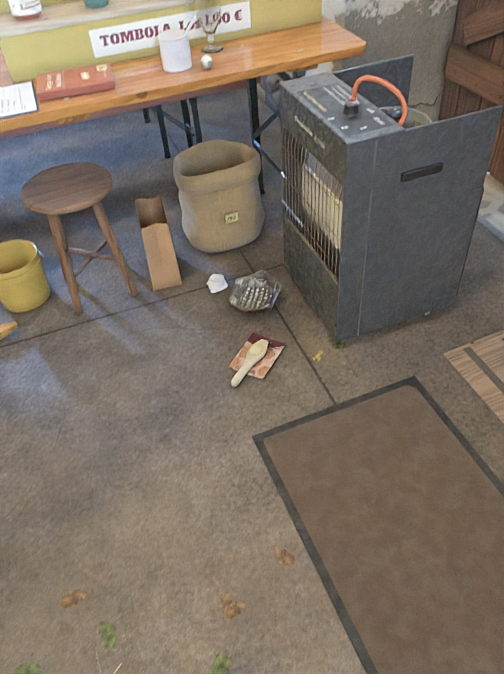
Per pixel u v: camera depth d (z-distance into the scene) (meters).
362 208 1.481
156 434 1.681
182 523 1.477
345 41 1.727
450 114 2.608
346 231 1.513
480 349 1.824
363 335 1.912
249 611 1.312
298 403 1.728
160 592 1.356
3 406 1.796
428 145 1.423
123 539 1.456
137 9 1.652
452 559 1.359
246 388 1.783
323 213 1.694
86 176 1.895
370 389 1.748
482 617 1.264
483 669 1.193
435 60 2.487
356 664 1.221
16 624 1.326
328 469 1.552
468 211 1.632
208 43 1.789
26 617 1.335
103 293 2.159
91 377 1.859
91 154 2.968
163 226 1.981
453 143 1.447
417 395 1.712
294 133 1.617
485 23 2.205
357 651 1.236
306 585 1.345
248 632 1.280
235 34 1.800
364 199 1.463
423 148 1.423
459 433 1.611
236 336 1.949
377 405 1.694
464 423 1.637
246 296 2.084
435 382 1.750
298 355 1.867
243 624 1.293
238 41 1.789
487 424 1.630
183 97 2.274
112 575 1.392
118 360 1.905
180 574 1.383
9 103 1.547
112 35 1.677
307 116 1.498
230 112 3.219
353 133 1.366
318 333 1.933
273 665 1.230
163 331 1.990
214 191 2.089
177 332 1.982
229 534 1.447
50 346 1.974
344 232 1.513
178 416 1.723
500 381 1.728
